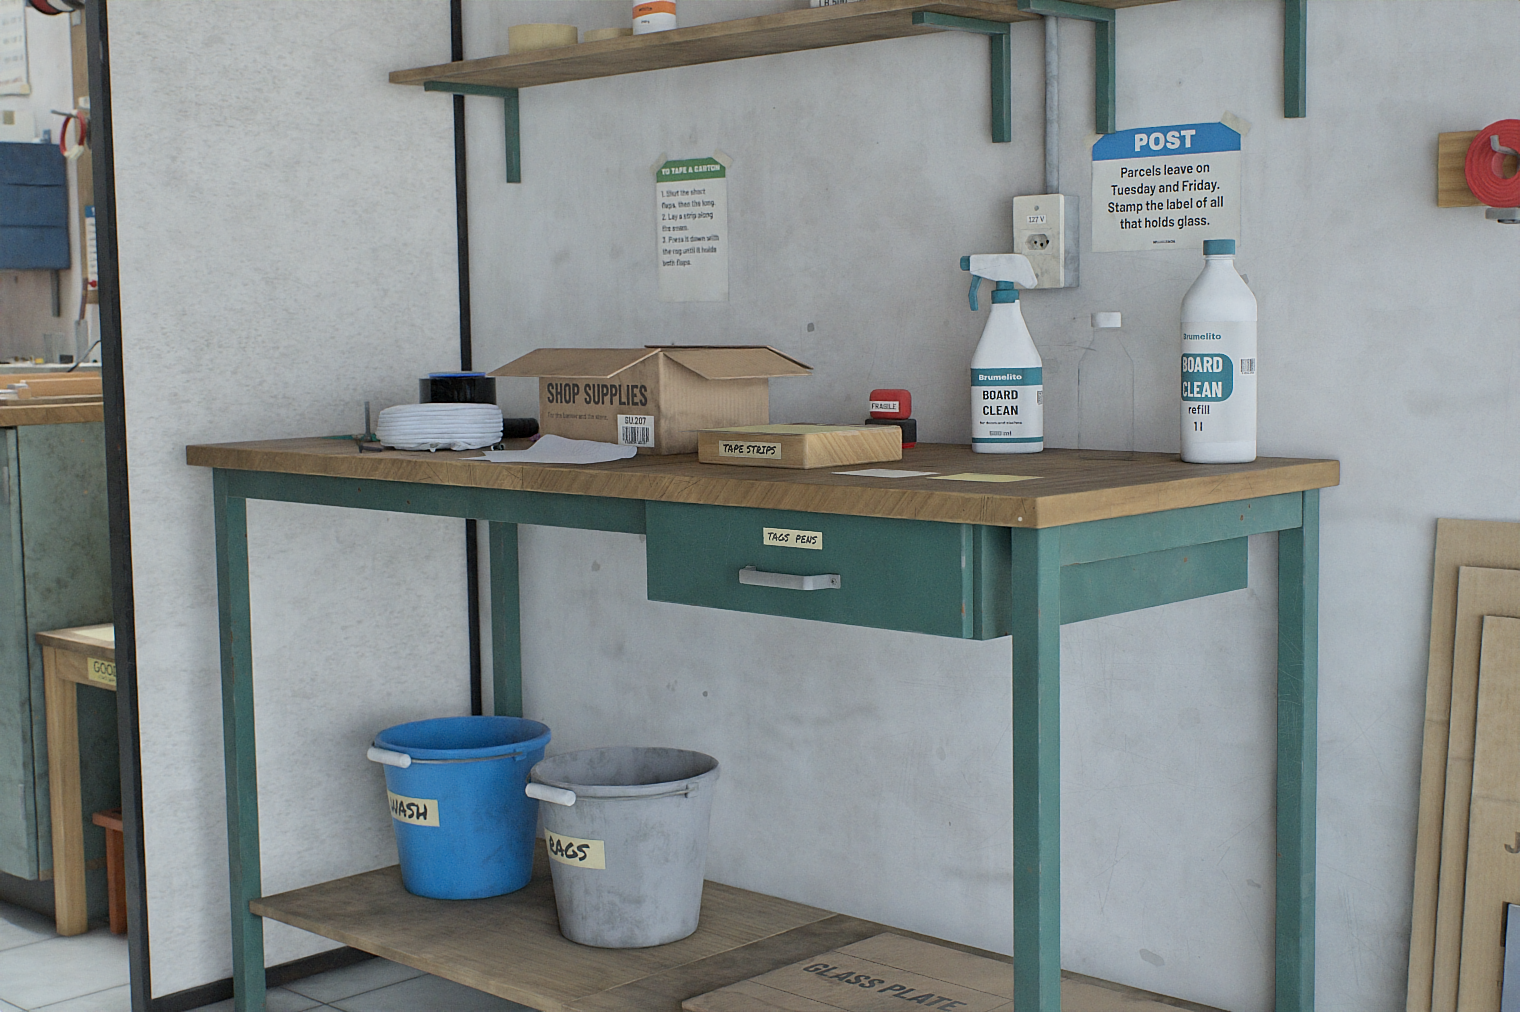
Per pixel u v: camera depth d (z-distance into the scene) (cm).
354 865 338.1
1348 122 235.9
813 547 220.0
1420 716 235.6
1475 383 228.0
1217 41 246.6
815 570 220.2
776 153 297.0
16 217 428.6
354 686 336.1
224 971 321.6
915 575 210.7
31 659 353.9
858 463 243.1
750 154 300.5
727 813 314.7
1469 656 227.5
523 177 335.6
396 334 338.3
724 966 273.4
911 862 290.0
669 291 314.1
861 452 243.3
